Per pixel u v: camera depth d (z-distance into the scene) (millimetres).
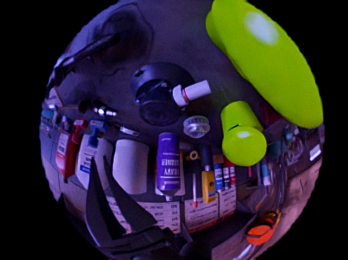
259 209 681
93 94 107
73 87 66
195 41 67
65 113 107
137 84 104
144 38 58
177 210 429
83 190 216
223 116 173
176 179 211
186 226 385
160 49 75
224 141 151
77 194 165
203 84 92
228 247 287
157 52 78
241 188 711
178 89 103
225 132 160
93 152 242
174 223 375
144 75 96
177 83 105
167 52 80
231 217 490
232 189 656
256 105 157
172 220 383
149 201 402
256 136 106
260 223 374
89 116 160
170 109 109
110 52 57
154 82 101
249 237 293
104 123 183
